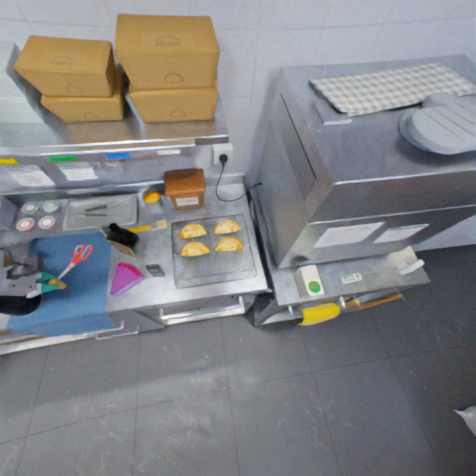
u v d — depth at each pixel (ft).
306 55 2.532
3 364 5.172
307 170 2.064
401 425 5.071
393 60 2.752
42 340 4.976
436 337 5.952
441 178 1.875
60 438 4.662
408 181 1.834
